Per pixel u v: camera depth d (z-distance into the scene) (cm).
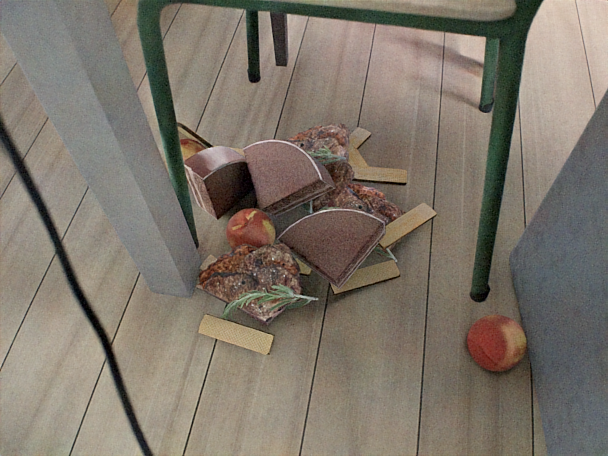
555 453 61.6
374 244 77.8
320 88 101.4
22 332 75.6
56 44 40.3
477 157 91.4
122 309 77.3
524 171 89.5
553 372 62.9
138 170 54.7
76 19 39.9
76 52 40.7
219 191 81.1
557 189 62.4
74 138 50.1
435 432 67.2
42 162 92.9
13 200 88.5
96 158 52.2
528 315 70.9
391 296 77.5
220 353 73.4
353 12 44.1
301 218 77.7
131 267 81.1
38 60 42.1
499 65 46.3
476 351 67.8
